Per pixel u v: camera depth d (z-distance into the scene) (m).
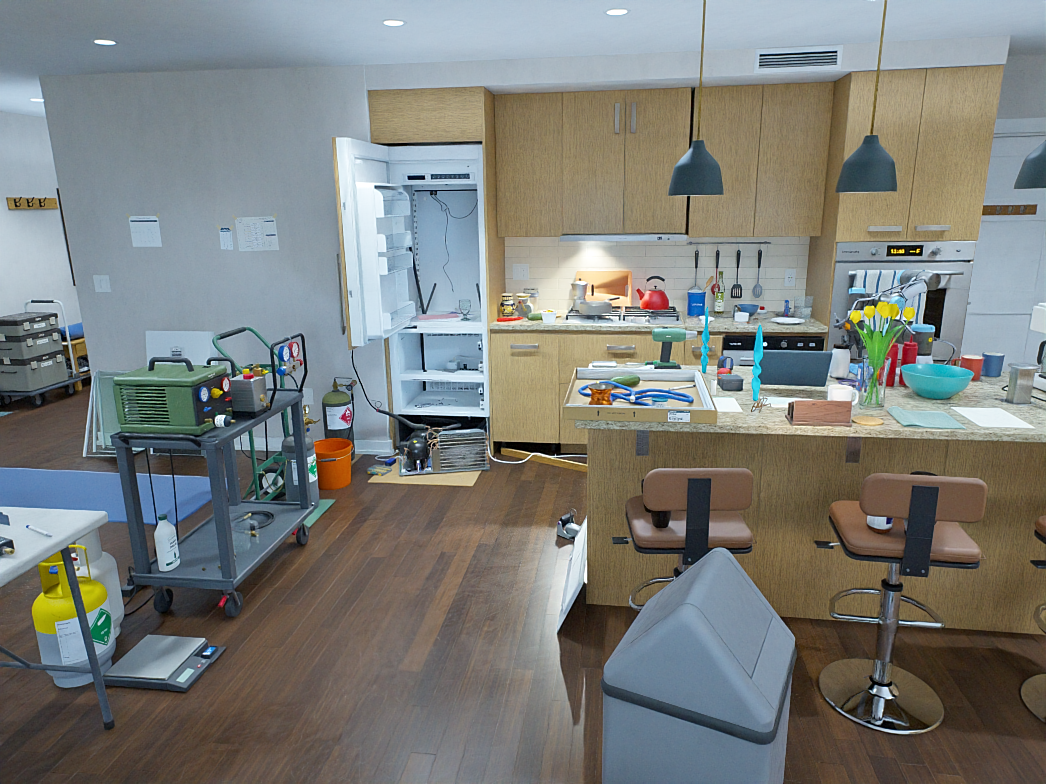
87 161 4.793
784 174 4.562
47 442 5.368
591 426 2.594
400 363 4.949
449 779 2.176
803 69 4.077
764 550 2.936
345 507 4.134
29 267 6.726
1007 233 4.772
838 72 4.101
